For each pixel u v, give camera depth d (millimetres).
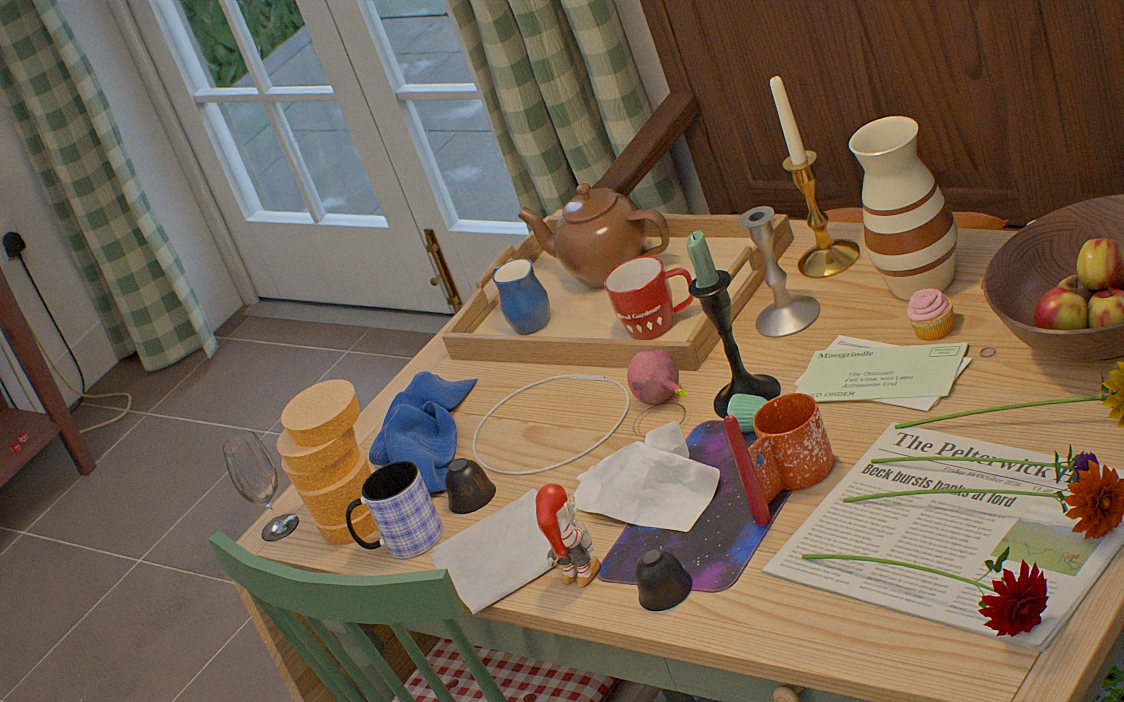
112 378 5287
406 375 3136
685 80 3697
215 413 4933
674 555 2535
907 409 2609
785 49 3523
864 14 3385
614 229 3050
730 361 2720
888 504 2459
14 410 4984
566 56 3756
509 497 2770
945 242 2745
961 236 2895
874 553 2396
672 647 2407
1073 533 2297
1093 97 3200
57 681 4238
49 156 4941
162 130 5100
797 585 2408
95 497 4812
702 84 3686
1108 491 2247
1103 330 2417
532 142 3838
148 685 4109
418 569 2710
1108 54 3135
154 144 5085
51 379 4796
